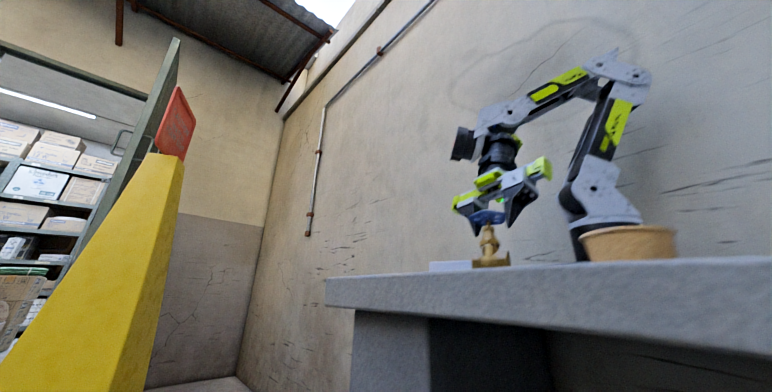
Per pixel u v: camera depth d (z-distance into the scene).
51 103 4.221
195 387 1.883
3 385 0.703
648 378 0.515
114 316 0.801
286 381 1.503
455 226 0.915
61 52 2.055
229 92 2.706
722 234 0.495
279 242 2.148
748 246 0.474
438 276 0.386
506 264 0.394
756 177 0.487
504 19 0.988
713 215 0.507
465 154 0.543
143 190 0.958
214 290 2.201
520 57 0.893
